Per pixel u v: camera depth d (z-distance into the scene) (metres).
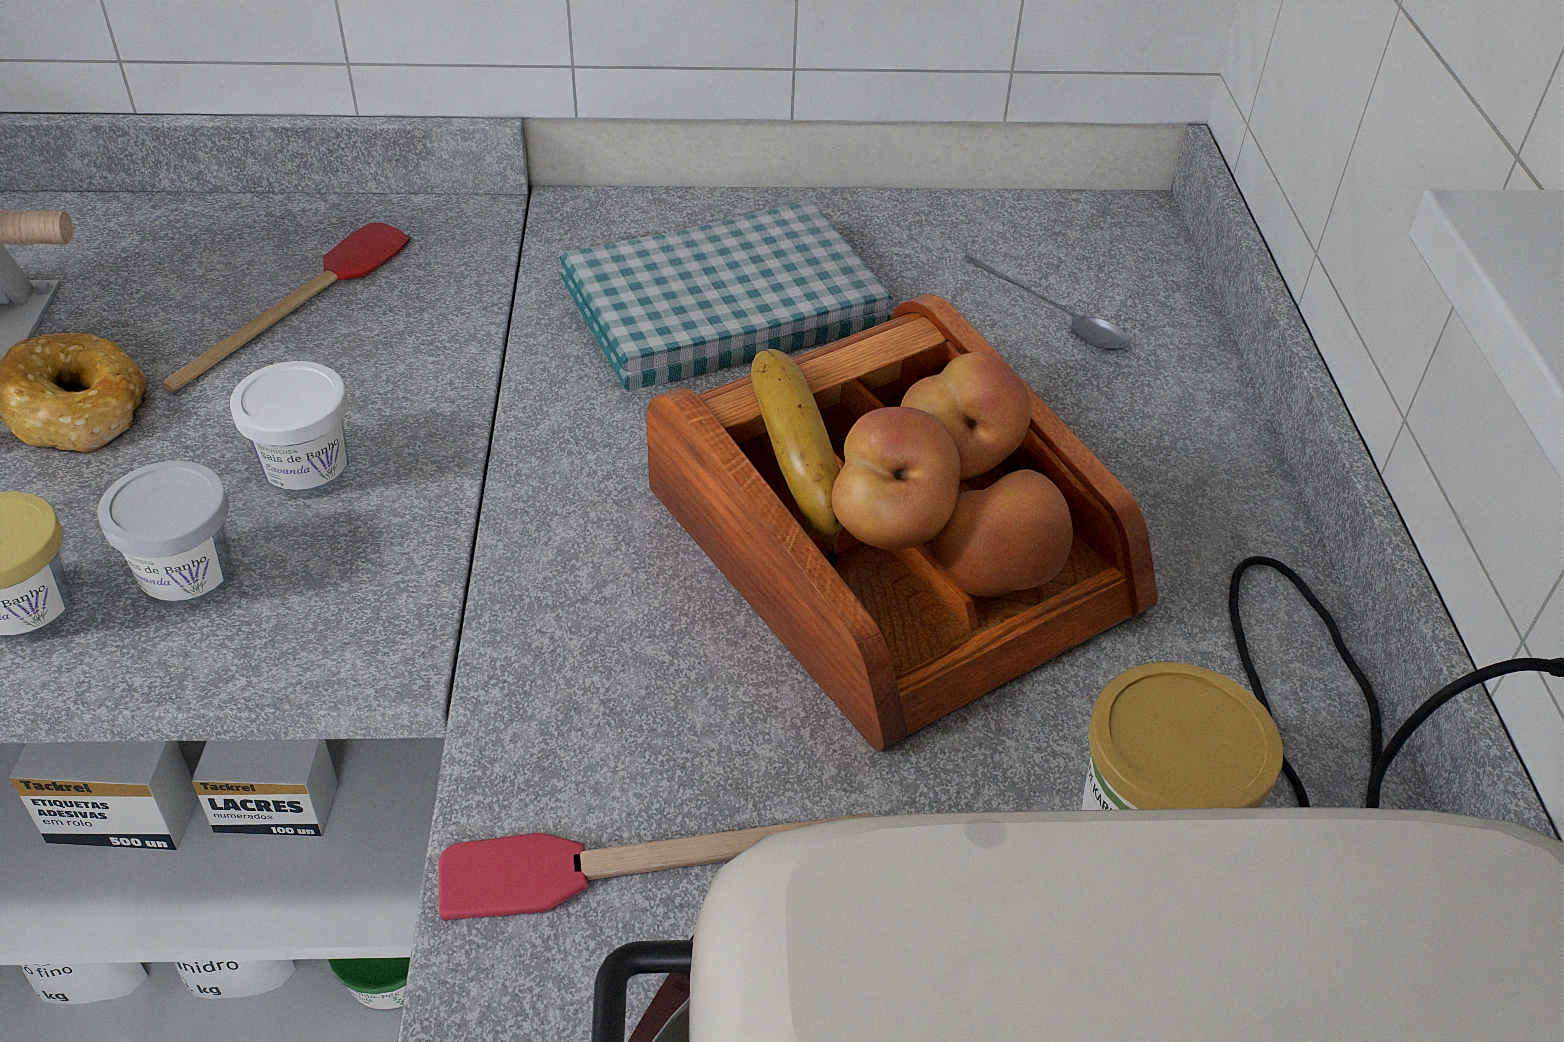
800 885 0.456
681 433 1.002
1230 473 1.128
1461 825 0.481
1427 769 0.920
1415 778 0.925
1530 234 0.495
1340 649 0.995
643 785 0.902
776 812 0.891
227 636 0.978
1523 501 0.848
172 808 1.301
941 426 0.914
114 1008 1.590
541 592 1.015
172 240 1.309
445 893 0.834
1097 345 1.226
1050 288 1.299
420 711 0.939
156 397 1.153
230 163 1.347
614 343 1.170
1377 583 0.988
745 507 0.956
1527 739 0.845
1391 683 0.968
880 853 0.465
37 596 0.947
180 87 1.315
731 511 0.978
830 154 1.395
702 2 1.279
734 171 1.403
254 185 1.364
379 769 1.389
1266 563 1.054
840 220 1.368
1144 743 0.828
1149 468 1.130
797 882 0.457
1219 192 1.293
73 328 1.213
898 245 1.341
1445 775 0.897
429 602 1.005
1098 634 1.004
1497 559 0.876
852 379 1.044
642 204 1.377
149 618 0.987
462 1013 0.791
